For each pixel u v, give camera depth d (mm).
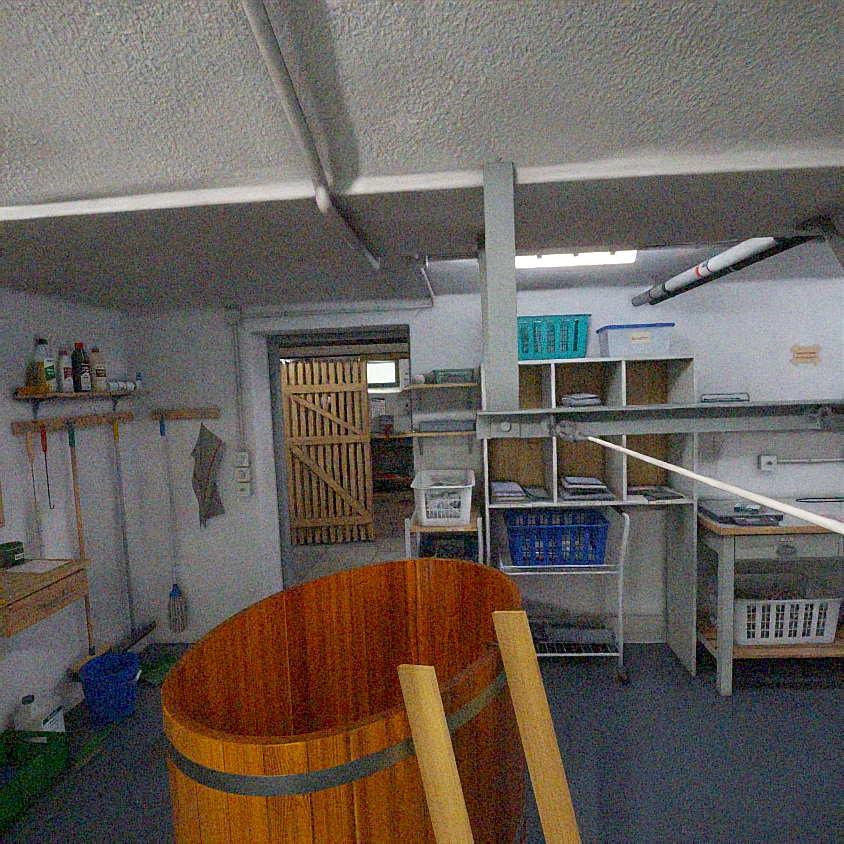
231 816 1000
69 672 2854
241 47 575
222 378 3418
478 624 1920
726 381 3198
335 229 928
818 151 712
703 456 3243
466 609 1950
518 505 2942
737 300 3153
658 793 2126
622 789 2157
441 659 2011
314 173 708
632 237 1059
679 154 722
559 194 795
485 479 2944
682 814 2015
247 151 715
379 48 578
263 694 1637
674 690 2828
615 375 2978
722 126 678
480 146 708
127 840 1985
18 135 675
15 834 2019
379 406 8750
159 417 3447
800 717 2550
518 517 3355
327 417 5591
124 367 3420
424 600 2001
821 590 3257
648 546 3310
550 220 924
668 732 2493
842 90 623
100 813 2120
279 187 770
